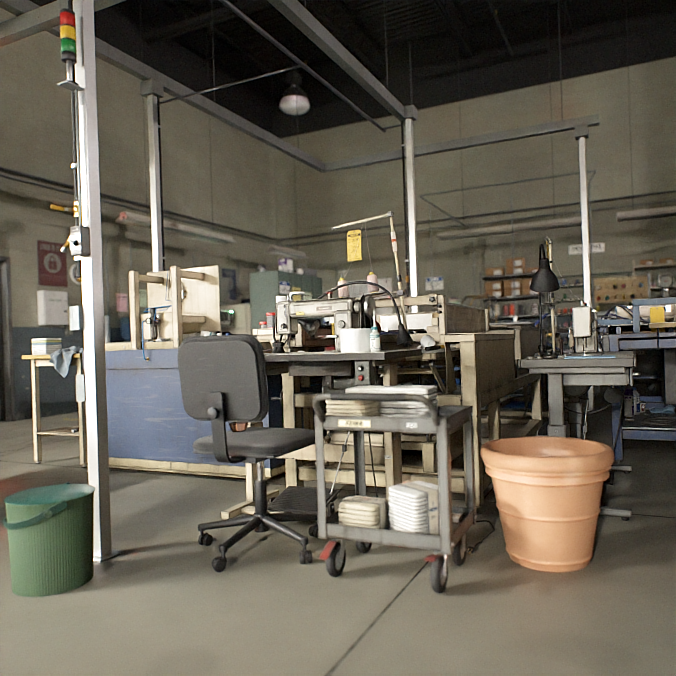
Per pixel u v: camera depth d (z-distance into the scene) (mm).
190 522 3009
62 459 4886
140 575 2328
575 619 1848
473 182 11767
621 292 8684
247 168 12742
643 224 10488
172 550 2603
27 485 3974
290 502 2924
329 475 3310
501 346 3551
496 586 2112
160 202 5287
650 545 2464
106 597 2132
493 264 11619
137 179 9860
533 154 11271
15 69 7939
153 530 2898
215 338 2355
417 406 2291
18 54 7985
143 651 1743
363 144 12771
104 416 2566
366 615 1923
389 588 2126
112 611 2017
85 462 4509
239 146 12503
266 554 2513
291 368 2990
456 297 11942
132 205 9742
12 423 7506
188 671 1627
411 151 6015
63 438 6062
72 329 2552
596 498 2223
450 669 1593
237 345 2294
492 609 1935
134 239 9758
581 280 10936
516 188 11413
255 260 12905
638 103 10497
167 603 2065
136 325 4217
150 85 5194
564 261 11058
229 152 12180
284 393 3414
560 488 2160
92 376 2534
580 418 3833
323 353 2725
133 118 9823
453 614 1909
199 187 11288
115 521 3072
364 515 2215
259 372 2283
